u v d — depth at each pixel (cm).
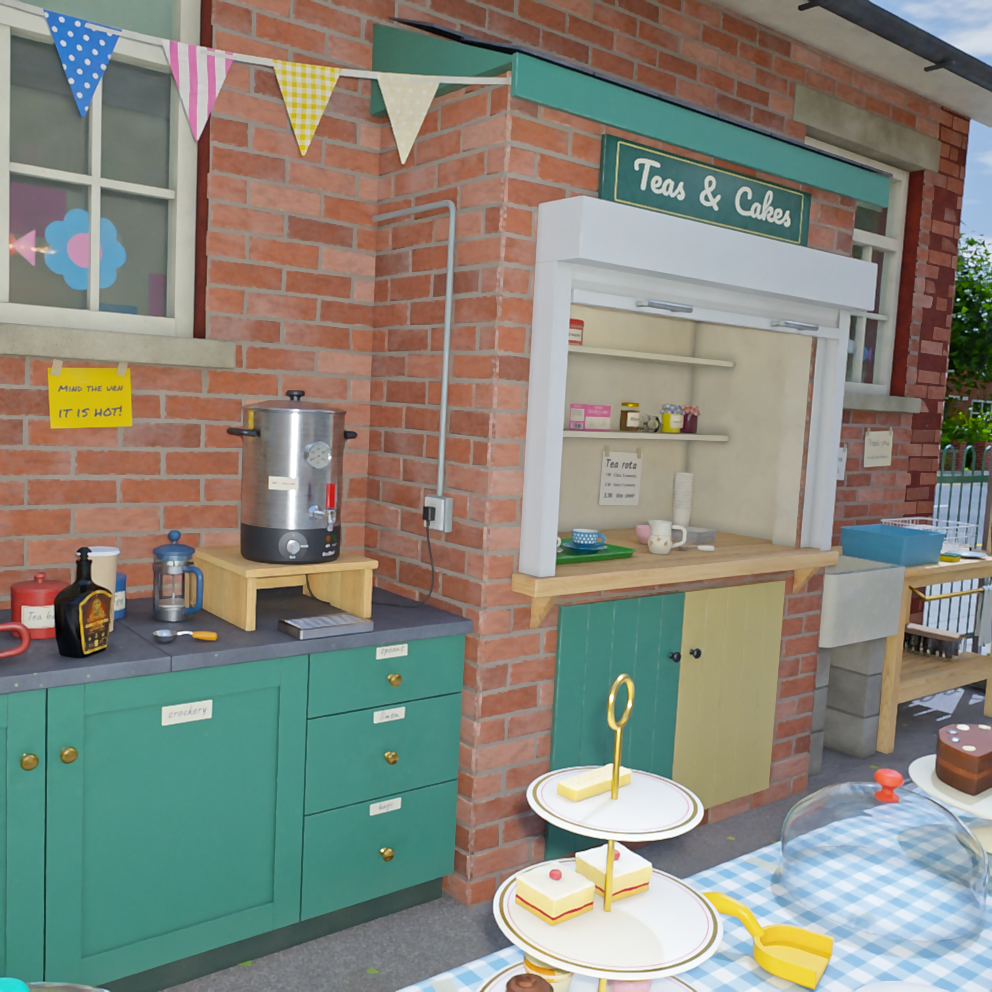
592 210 244.3
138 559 263.2
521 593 259.9
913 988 105.2
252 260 274.0
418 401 280.7
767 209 307.9
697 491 387.0
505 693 266.6
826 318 327.0
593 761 287.7
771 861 140.9
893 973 113.9
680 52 368.6
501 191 248.6
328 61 281.4
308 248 283.7
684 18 367.9
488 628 260.3
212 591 249.3
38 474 245.3
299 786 234.4
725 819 334.1
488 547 257.4
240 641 223.9
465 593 264.4
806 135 435.0
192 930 221.4
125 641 218.7
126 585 261.7
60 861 201.6
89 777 204.2
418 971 236.4
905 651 473.1
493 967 110.9
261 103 270.5
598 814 92.2
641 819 91.6
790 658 348.0
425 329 277.2
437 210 271.4
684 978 110.7
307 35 276.6
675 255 264.5
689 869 296.3
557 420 255.9
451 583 269.3
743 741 332.1
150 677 209.1
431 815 260.2
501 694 265.8
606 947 90.6
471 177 259.1
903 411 484.1
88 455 252.1
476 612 260.8
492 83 239.7
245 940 235.5
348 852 245.1
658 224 259.2
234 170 267.7
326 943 246.3
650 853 305.6
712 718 320.3
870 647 395.6
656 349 373.1
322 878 241.2
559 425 256.6
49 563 249.1
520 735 271.6
